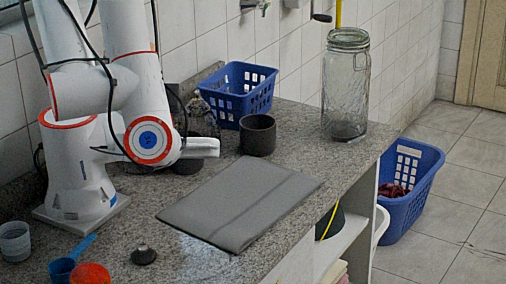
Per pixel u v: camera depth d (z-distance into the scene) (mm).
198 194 1603
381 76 3280
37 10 1256
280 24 2375
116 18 1429
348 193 2016
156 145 1182
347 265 2127
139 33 1451
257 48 2287
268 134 1729
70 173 1455
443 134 3698
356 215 2023
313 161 1732
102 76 1182
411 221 2972
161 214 1535
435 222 3024
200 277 1362
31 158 1582
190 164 1669
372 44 3095
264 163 1713
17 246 1393
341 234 1946
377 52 3167
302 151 1775
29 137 1562
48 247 1451
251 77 1990
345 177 1666
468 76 3898
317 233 1903
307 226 1510
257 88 1842
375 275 2730
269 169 1687
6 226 1428
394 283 2688
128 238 1473
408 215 2883
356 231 1957
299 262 1586
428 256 2825
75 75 1175
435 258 2814
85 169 1462
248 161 1721
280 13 2357
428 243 2898
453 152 3534
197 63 2028
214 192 1609
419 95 3827
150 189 1635
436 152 3033
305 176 1658
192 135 1723
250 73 1988
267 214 1526
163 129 1184
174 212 1534
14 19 1525
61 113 1168
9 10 1509
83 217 1489
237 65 1999
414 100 3776
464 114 3891
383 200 2705
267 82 1902
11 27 1496
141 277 1364
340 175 1674
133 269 1386
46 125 1417
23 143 1551
